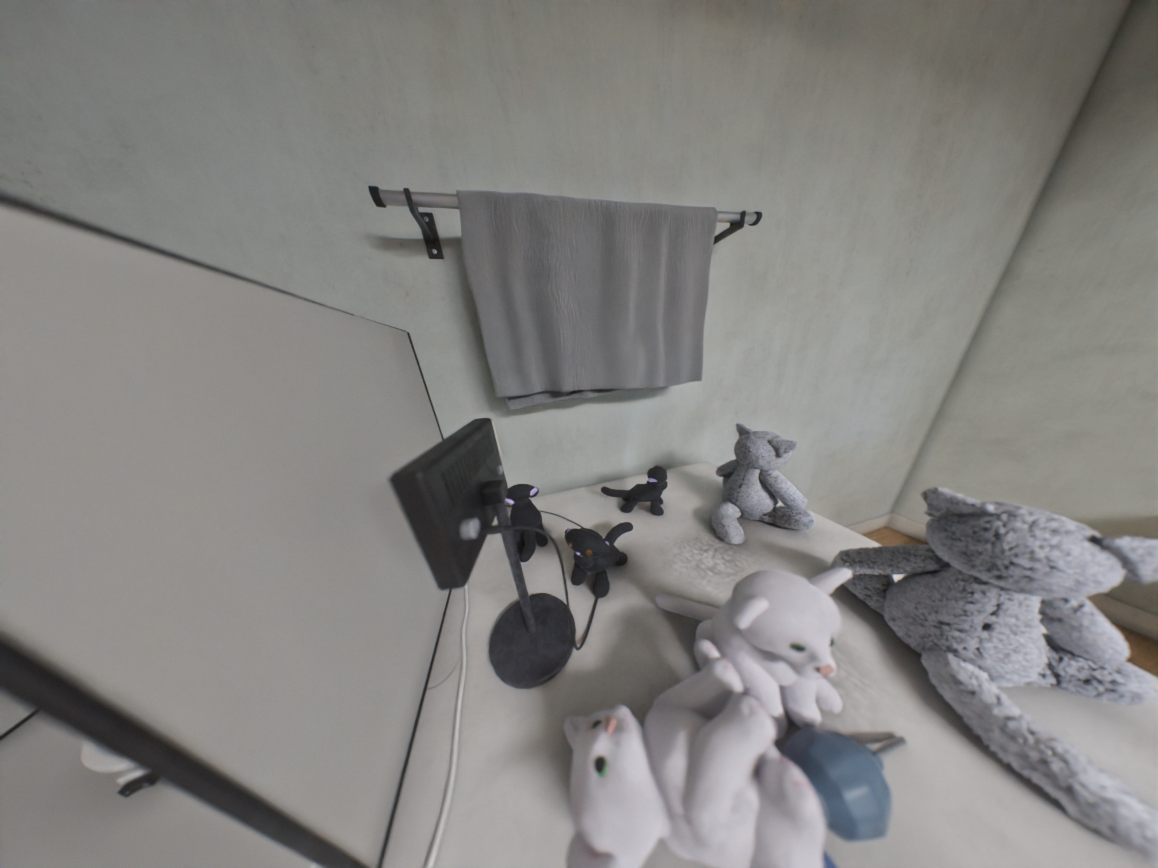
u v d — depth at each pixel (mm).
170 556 118
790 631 206
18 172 343
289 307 214
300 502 189
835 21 536
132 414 115
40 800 242
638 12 451
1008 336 974
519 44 426
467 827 210
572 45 443
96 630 96
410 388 434
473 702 288
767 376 822
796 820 152
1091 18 694
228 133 378
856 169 662
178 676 113
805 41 534
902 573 305
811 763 197
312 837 151
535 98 453
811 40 536
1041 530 222
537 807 216
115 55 333
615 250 458
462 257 503
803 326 792
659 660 312
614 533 475
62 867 206
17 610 82
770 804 163
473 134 448
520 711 277
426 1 385
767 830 157
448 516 183
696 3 468
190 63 349
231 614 136
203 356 147
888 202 721
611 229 450
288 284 450
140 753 99
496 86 435
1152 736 225
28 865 208
